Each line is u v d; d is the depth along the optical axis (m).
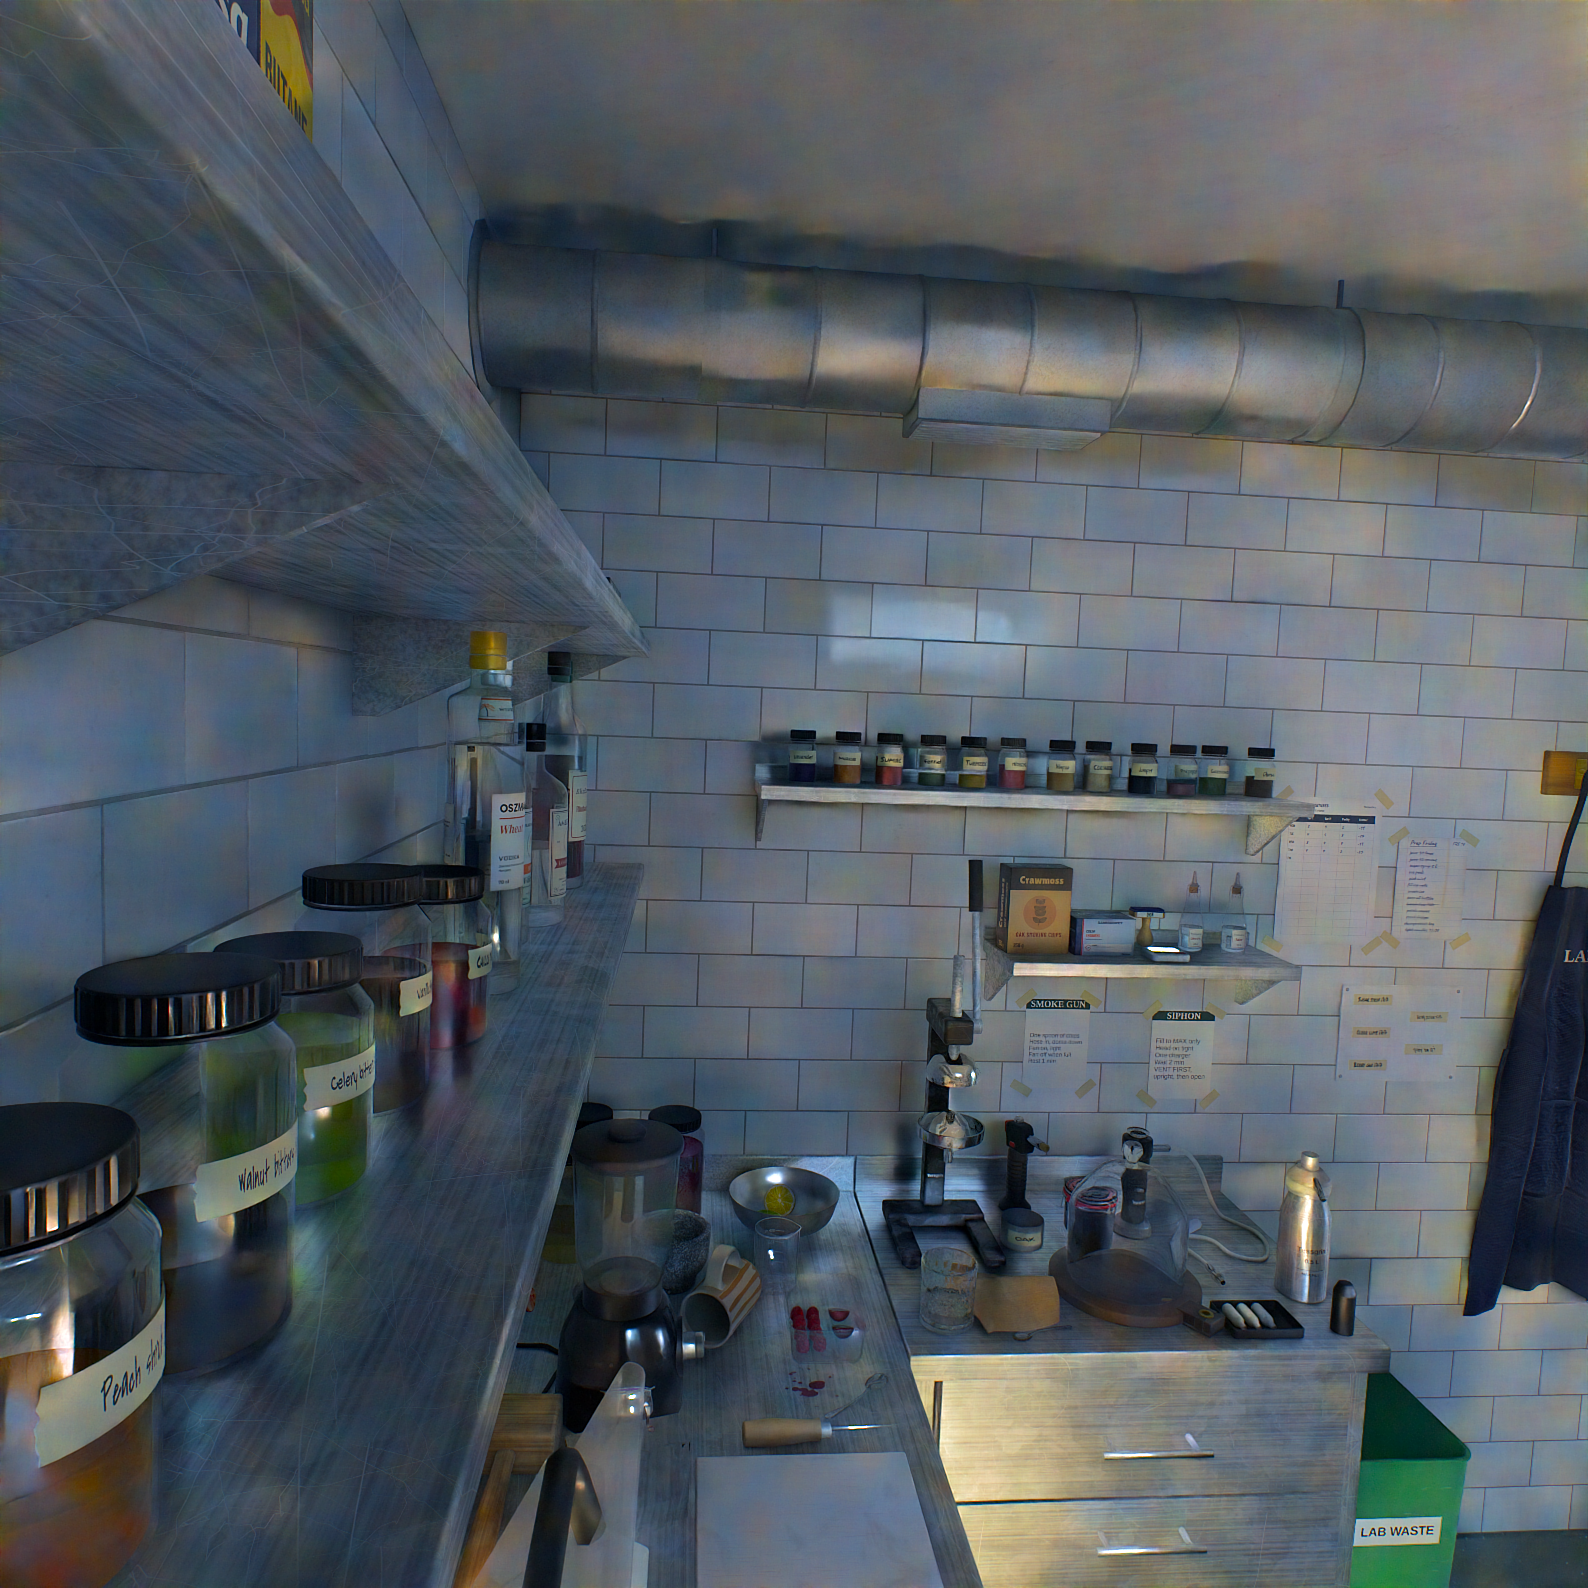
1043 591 2.095
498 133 1.392
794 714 2.069
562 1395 1.374
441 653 1.043
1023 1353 1.605
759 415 2.018
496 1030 0.864
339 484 0.365
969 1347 1.615
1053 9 1.103
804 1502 1.259
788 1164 2.104
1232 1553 1.671
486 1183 0.593
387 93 1.101
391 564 0.603
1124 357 1.624
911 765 2.097
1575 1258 2.262
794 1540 1.201
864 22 1.137
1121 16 1.110
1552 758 2.194
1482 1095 2.264
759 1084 2.121
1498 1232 2.213
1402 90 1.218
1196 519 2.110
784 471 2.031
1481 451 1.789
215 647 0.749
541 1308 1.671
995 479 2.070
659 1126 1.461
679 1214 1.807
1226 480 2.109
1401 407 1.688
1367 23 1.105
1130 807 1.928
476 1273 0.501
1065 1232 1.988
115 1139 0.322
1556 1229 2.285
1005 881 2.014
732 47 1.189
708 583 2.034
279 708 0.868
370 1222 0.545
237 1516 0.349
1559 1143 2.215
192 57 0.142
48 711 0.556
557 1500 0.415
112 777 0.619
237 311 0.204
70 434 0.313
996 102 1.275
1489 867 2.224
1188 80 1.216
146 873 0.662
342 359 0.231
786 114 1.319
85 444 0.325
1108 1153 2.199
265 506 0.363
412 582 0.698
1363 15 1.093
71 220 0.166
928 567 2.070
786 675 2.061
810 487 2.037
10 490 0.356
